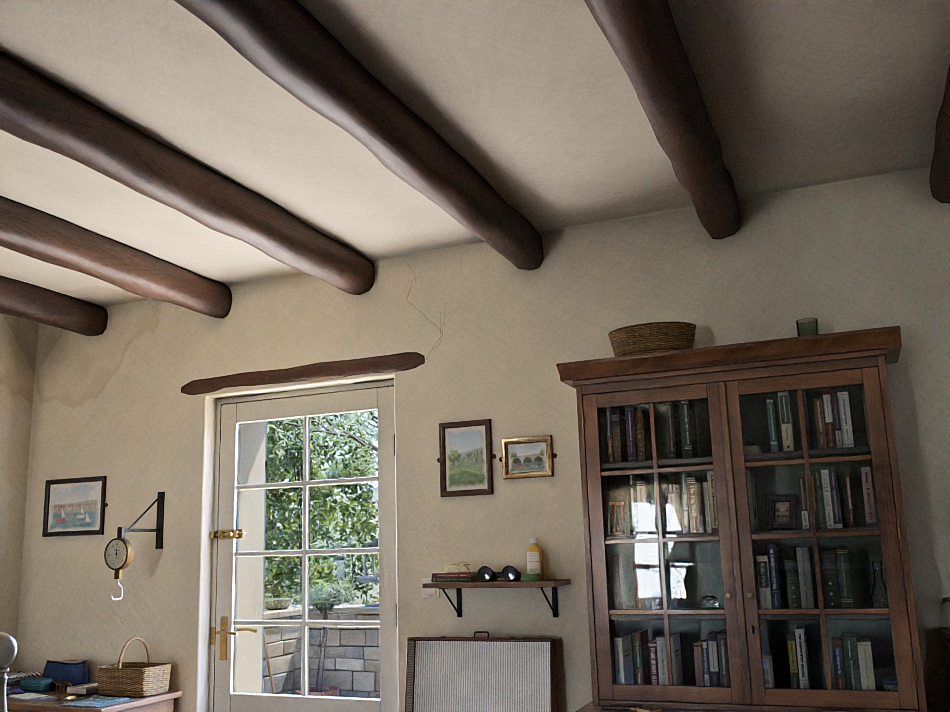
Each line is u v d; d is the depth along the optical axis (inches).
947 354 123.49
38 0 83.73
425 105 106.57
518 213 139.97
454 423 150.72
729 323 136.16
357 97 94.43
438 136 113.24
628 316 142.68
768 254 135.65
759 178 131.40
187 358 177.05
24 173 121.59
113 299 183.16
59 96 97.95
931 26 92.73
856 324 128.91
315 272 149.49
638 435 128.87
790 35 93.80
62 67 95.47
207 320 176.72
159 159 112.04
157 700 156.74
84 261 141.76
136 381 181.31
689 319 138.71
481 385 150.74
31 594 182.59
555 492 142.35
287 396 169.67
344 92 92.55
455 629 144.95
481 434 148.93
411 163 108.25
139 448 177.91
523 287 150.84
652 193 135.95
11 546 182.99
